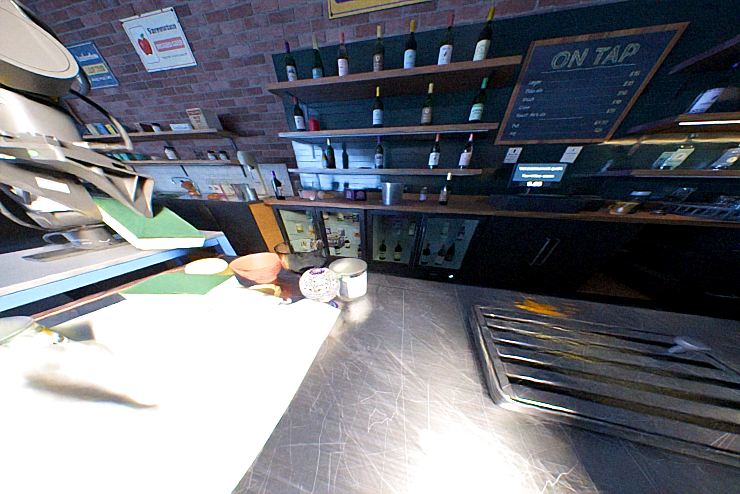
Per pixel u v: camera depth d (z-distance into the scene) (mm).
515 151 1413
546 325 249
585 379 177
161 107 1865
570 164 1391
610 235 1148
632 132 1186
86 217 413
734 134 1126
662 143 1218
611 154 1306
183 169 2257
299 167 1906
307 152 1792
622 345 216
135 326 256
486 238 1349
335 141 1627
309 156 1812
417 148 1558
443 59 1096
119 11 1464
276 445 144
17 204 2765
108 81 1822
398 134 1347
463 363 212
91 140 2163
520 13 1047
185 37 1464
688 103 1095
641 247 1489
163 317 273
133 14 1455
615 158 1314
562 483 128
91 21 1549
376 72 1130
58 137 190
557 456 141
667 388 172
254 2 1261
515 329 237
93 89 1909
